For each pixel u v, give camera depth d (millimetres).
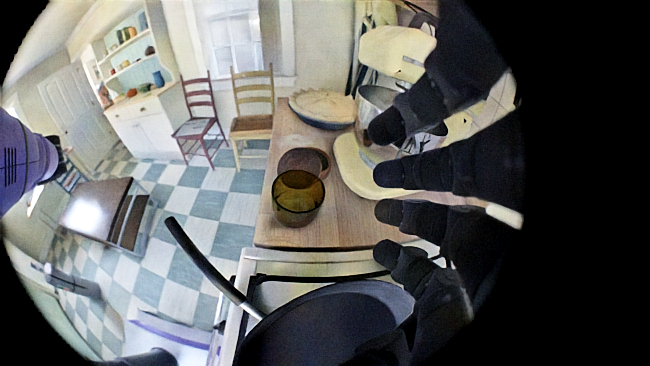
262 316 127
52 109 869
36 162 66
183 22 952
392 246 85
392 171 89
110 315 456
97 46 852
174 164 1753
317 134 435
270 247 254
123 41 908
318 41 1010
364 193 257
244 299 138
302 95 497
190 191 1447
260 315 128
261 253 244
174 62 1253
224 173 1577
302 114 437
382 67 140
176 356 272
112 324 390
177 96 1424
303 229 251
